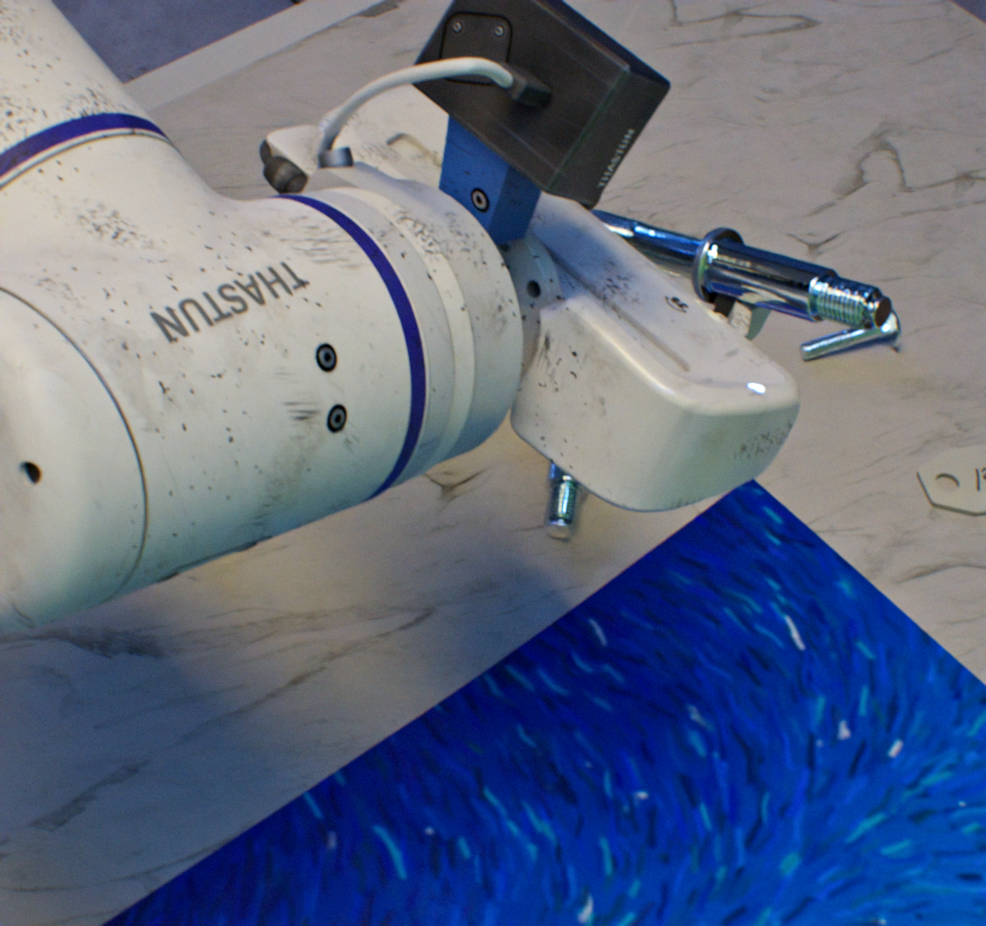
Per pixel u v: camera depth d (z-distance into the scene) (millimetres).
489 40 652
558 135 640
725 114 1250
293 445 597
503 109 650
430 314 638
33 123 603
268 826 907
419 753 938
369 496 653
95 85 625
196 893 883
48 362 539
